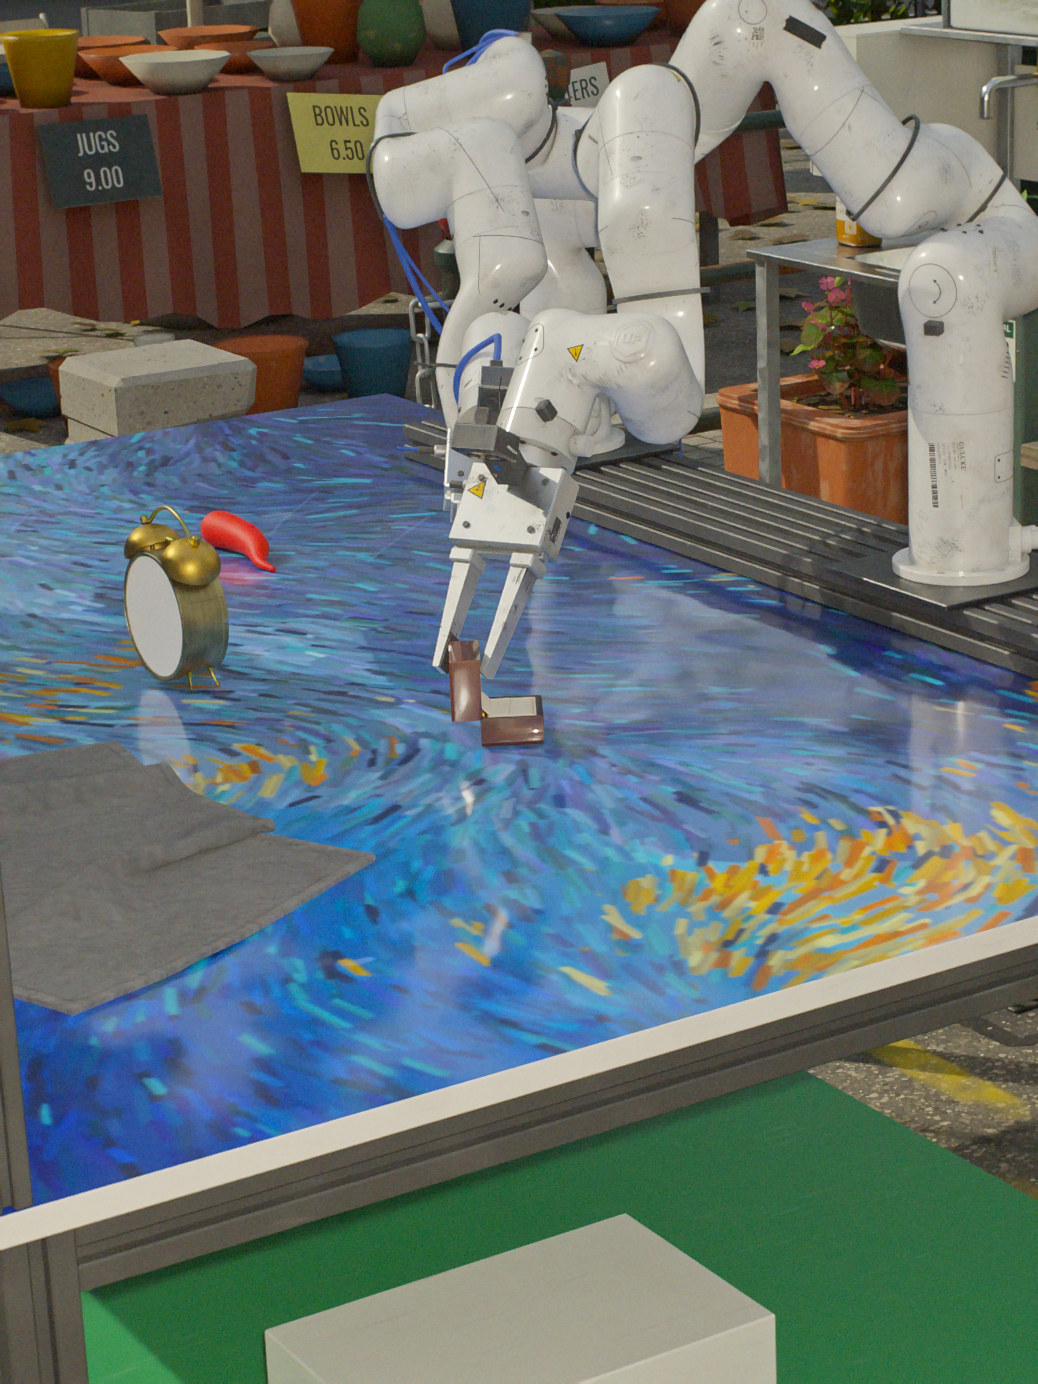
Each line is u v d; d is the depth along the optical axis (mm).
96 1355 2749
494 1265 2505
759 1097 3209
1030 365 3757
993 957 2135
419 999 2035
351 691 2699
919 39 4554
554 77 5109
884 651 2751
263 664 2788
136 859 2252
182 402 5047
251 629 2900
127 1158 1824
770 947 2098
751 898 2186
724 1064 2040
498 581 3029
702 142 2831
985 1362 2676
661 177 2657
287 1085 1914
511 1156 1954
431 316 3013
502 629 2549
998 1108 3704
